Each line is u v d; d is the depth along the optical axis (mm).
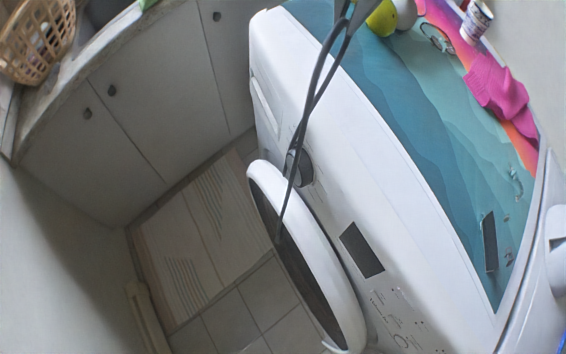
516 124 353
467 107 355
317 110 334
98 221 936
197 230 1236
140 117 787
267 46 383
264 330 1077
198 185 1320
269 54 378
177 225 1240
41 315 337
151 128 864
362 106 341
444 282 251
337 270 415
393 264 272
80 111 560
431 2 490
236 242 1222
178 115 929
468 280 249
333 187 328
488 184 300
